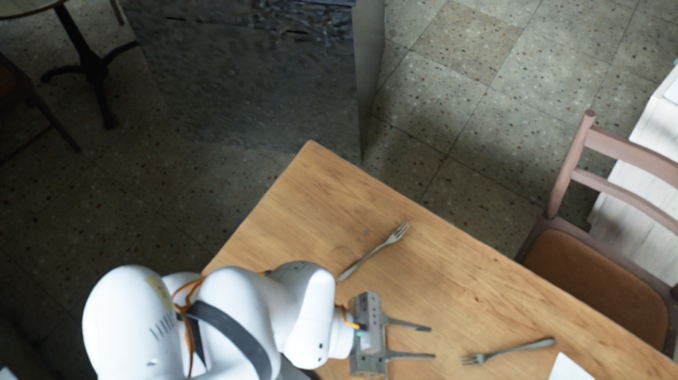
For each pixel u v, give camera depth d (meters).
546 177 2.200
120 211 2.190
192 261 2.041
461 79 2.549
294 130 2.167
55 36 2.868
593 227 1.956
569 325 1.174
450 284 1.239
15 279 2.037
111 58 2.630
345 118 2.044
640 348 1.145
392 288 1.239
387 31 2.778
